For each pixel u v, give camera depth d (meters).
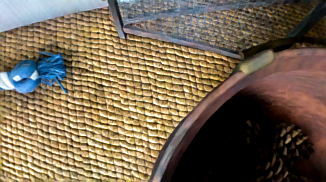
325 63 0.186
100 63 0.458
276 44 0.201
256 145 0.313
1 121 0.434
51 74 0.430
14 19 0.450
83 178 0.411
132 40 0.467
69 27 0.476
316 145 0.338
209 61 0.457
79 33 0.472
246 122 0.338
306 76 0.231
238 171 0.324
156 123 0.432
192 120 0.166
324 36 0.470
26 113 0.437
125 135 0.428
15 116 0.436
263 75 0.187
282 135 0.321
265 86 0.291
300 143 0.331
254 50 0.196
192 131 0.174
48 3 0.432
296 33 0.301
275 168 0.287
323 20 0.478
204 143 0.358
